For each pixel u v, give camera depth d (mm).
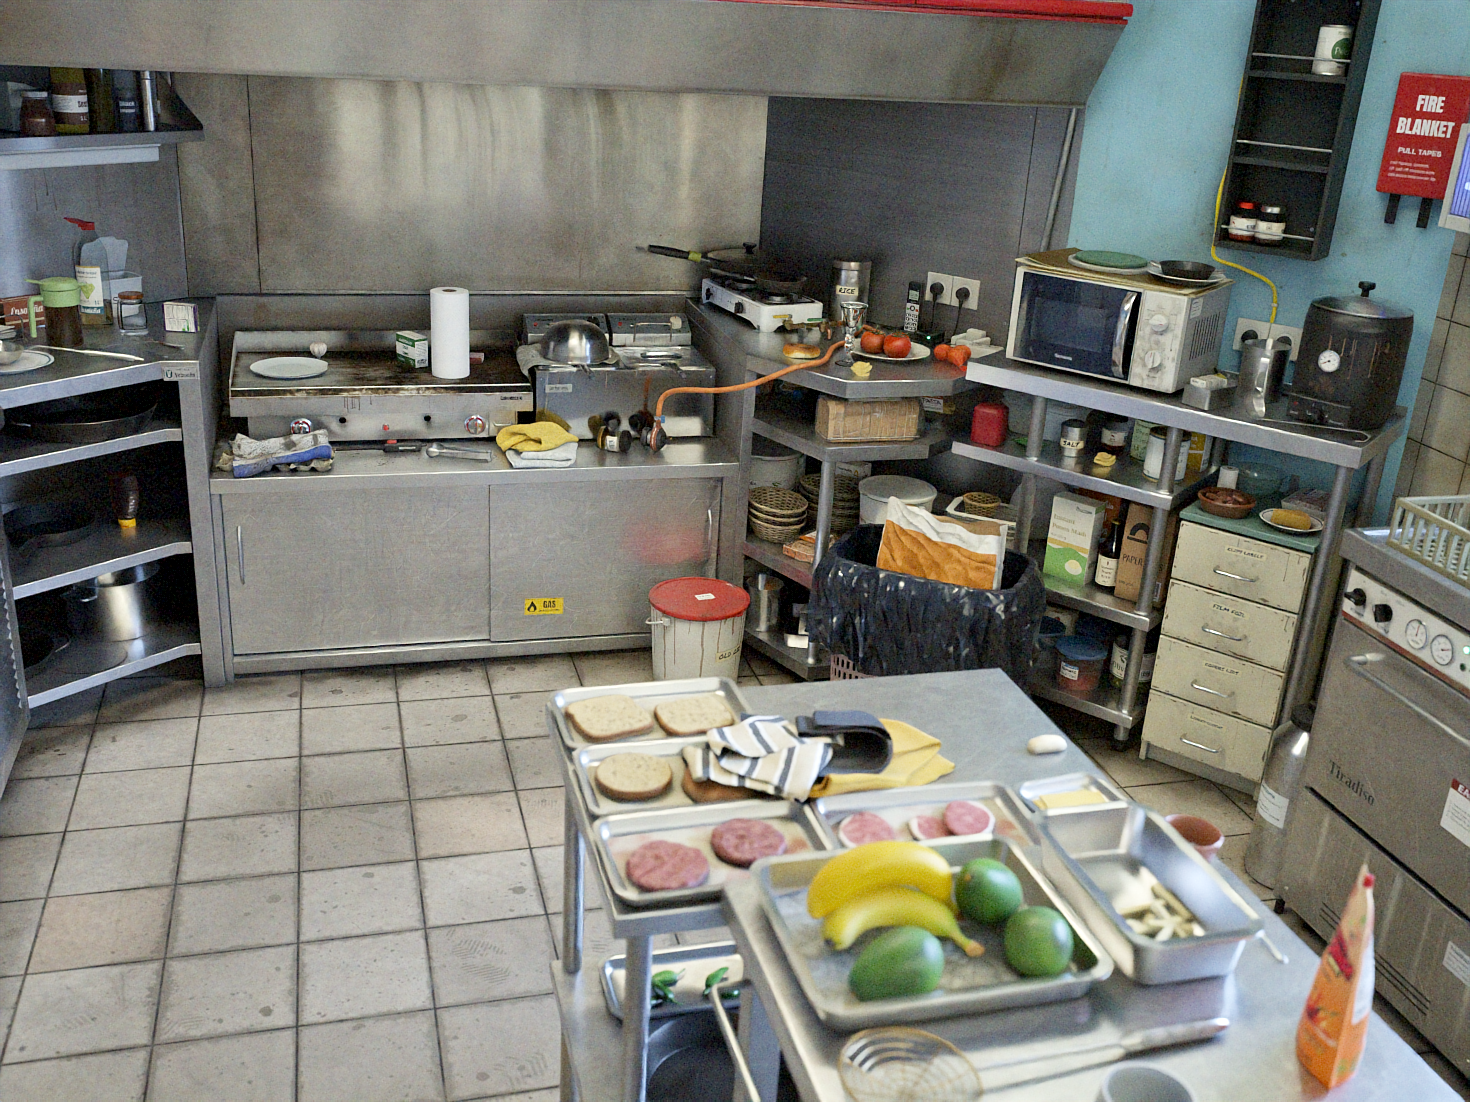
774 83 3449
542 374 3997
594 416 4083
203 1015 2648
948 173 4069
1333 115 3403
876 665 3561
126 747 3518
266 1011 2667
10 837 3137
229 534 3753
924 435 3901
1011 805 1838
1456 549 2737
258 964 2790
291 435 3764
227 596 3789
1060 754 1998
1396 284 3421
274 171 4074
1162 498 3511
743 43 3344
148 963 2774
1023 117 3888
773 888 1578
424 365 4141
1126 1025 1413
